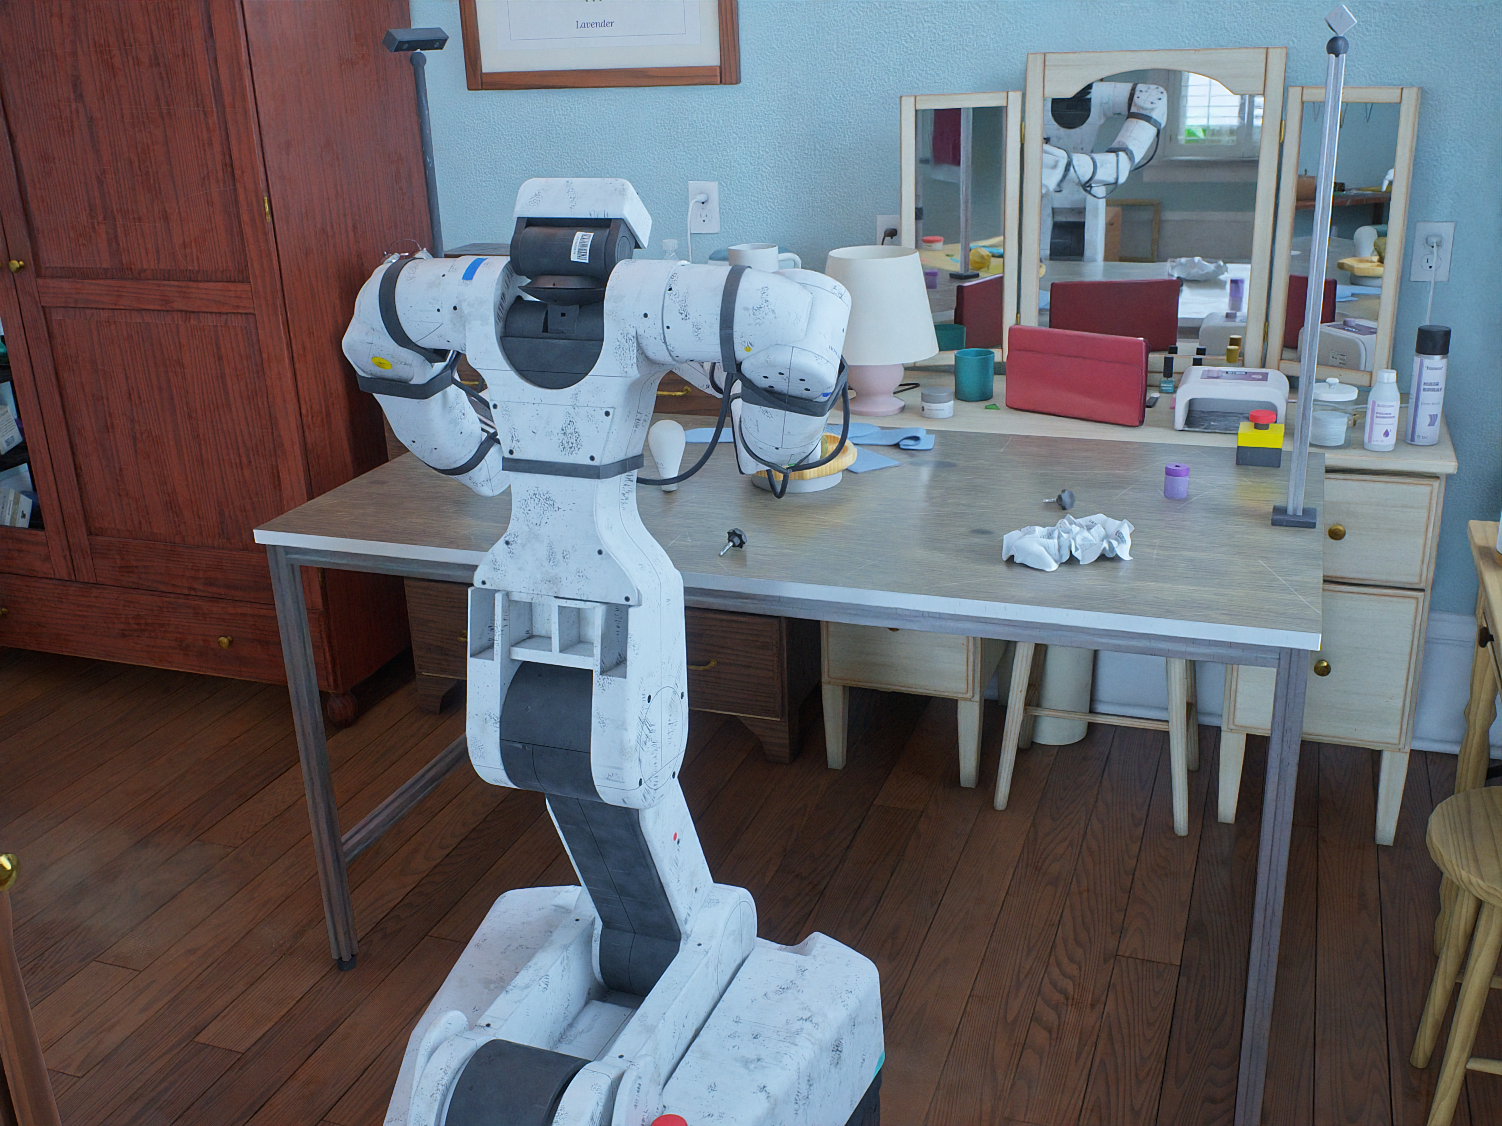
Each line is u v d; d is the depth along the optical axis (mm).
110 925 2658
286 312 3021
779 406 1465
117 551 3383
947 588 1900
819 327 1422
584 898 1866
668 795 1697
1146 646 1812
